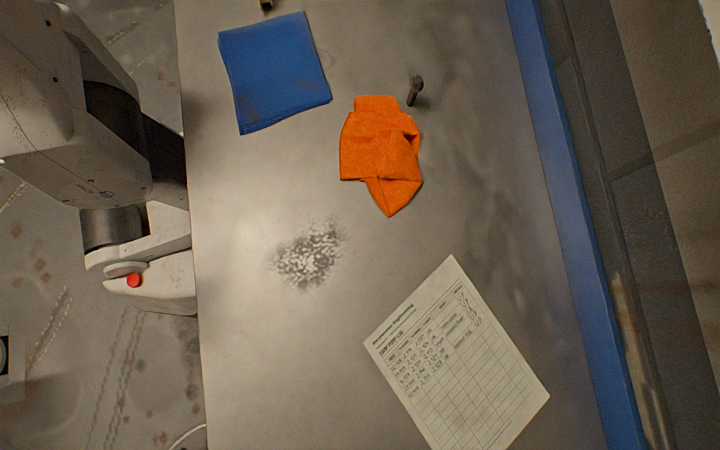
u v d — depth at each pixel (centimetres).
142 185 63.5
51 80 43.8
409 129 63.1
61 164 50.2
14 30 38.6
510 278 62.2
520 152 66.3
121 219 101.4
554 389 59.8
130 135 61.6
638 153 47.9
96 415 132.0
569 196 59.9
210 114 61.7
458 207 63.4
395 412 56.8
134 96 65.4
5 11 37.7
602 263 56.8
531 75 65.7
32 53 41.0
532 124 67.5
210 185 59.8
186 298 108.4
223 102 62.3
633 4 45.7
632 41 46.6
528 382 59.5
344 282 59.3
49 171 50.9
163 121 152.1
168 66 156.3
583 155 57.8
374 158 61.8
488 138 66.1
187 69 62.6
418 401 57.3
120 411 133.0
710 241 40.3
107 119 58.8
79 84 50.8
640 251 49.6
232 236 58.8
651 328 49.5
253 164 61.0
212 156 60.6
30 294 136.4
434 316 59.8
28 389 131.2
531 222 64.3
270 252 58.9
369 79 65.7
